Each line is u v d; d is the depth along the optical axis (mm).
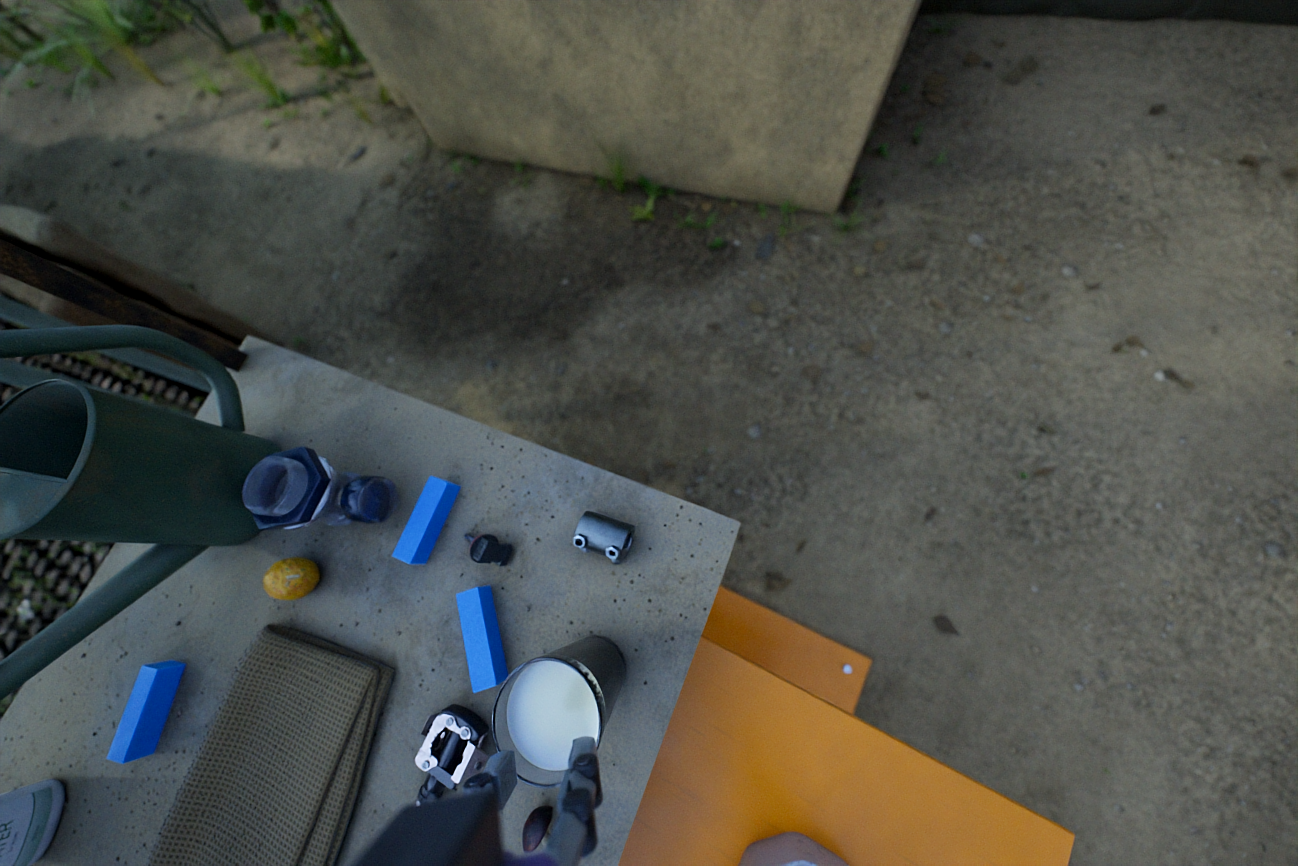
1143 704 897
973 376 1139
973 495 1061
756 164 1285
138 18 2488
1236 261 1093
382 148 1866
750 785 444
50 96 2608
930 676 978
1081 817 868
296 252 1796
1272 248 1085
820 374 1219
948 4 1439
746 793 443
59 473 392
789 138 1175
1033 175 1257
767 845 418
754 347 1280
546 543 405
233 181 2014
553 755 252
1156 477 998
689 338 1331
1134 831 849
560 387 1371
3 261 358
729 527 379
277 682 395
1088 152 1245
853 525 1094
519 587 399
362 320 1617
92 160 2306
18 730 463
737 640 1062
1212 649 898
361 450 475
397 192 1774
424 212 1711
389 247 1694
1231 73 1226
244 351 555
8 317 726
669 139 1321
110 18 2487
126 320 436
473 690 357
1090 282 1146
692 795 452
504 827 347
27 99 2658
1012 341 1144
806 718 451
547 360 1407
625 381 1335
